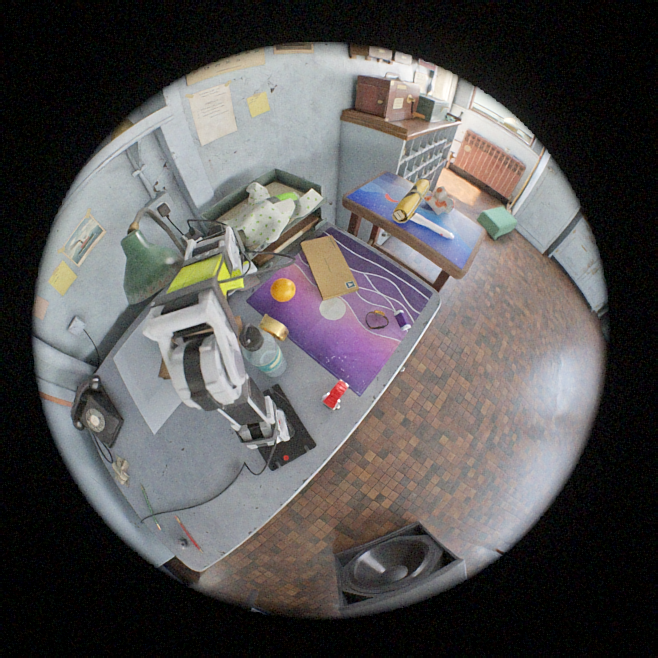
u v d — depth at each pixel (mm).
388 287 647
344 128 883
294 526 955
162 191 516
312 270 652
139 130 201
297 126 722
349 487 1049
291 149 809
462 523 895
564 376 1217
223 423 506
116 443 457
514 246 1751
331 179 1187
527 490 900
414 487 1031
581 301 1537
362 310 619
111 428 449
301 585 763
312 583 773
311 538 924
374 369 558
